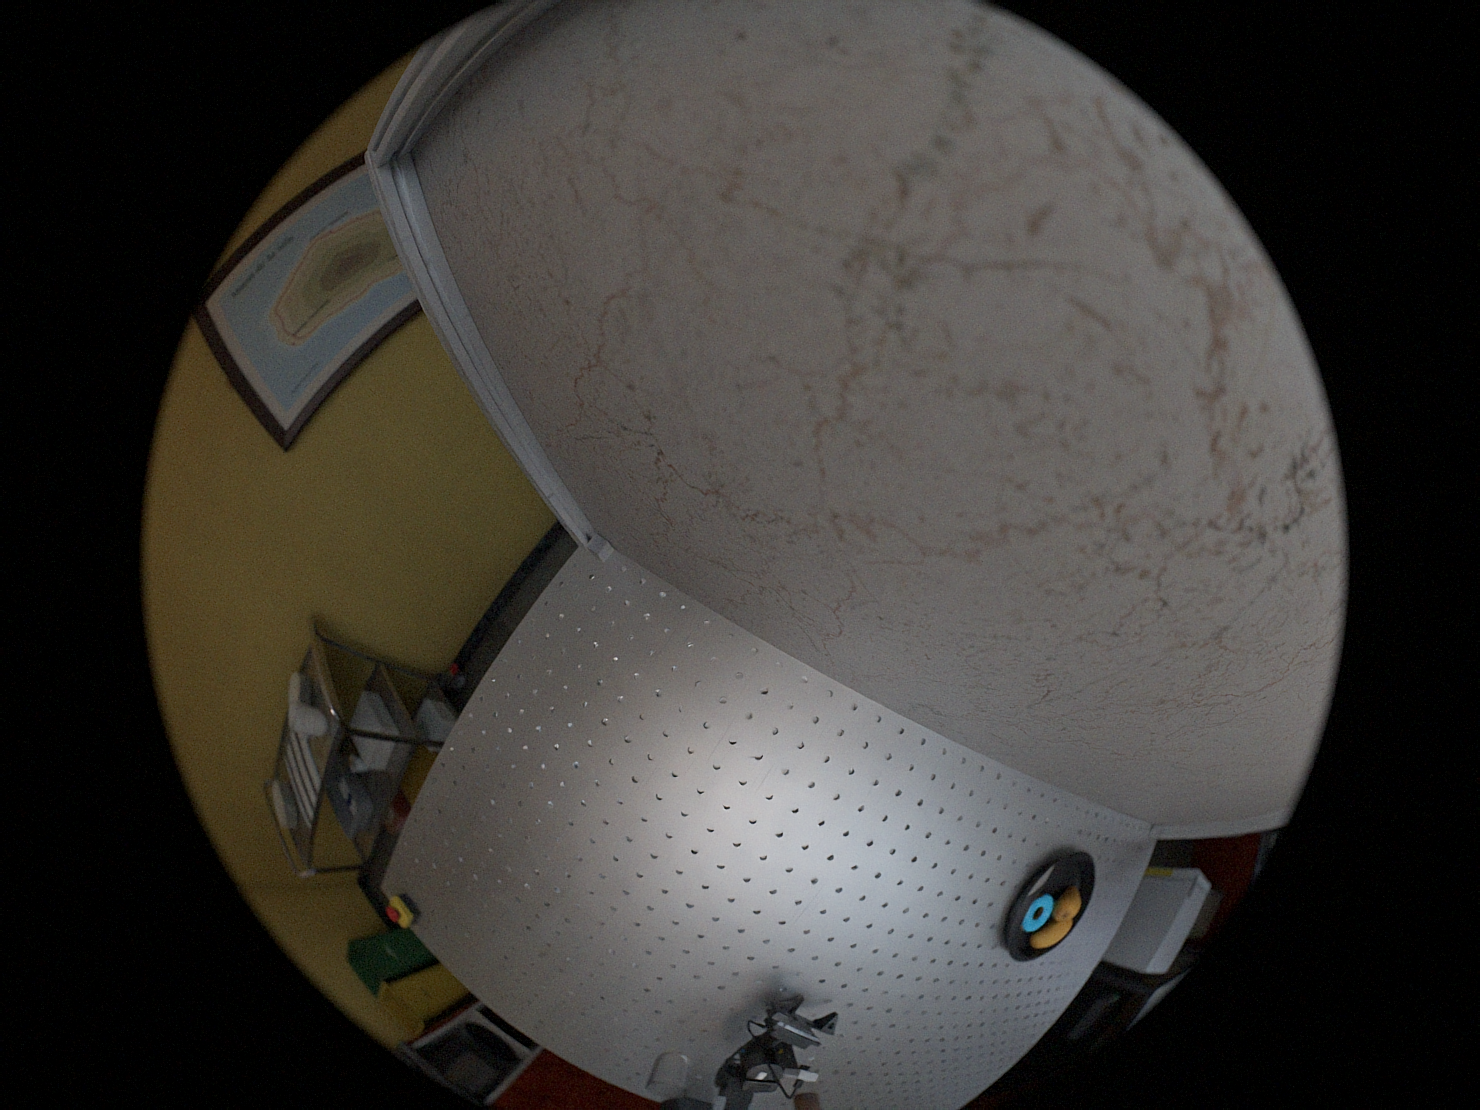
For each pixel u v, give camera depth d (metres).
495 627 1.449
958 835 0.427
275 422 0.245
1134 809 0.290
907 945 0.320
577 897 0.381
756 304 0.133
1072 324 0.063
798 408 0.175
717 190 0.089
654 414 0.248
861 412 0.154
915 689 0.407
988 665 0.261
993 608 0.203
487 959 0.245
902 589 0.253
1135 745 0.182
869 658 0.406
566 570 0.684
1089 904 0.238
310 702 0.413
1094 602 0.137
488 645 1.405
